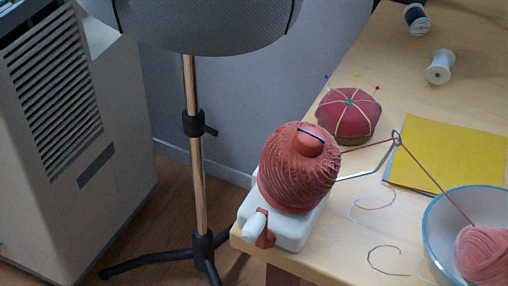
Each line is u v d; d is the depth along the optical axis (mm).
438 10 939
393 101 796
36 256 1309
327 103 730
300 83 1302
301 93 1320
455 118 775
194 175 1138
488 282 575
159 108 1596
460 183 692
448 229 632
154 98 1578
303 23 1194
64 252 1275
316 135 571
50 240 1220
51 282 1373
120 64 1218
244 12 713
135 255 1495
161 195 1626
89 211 1307
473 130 752
